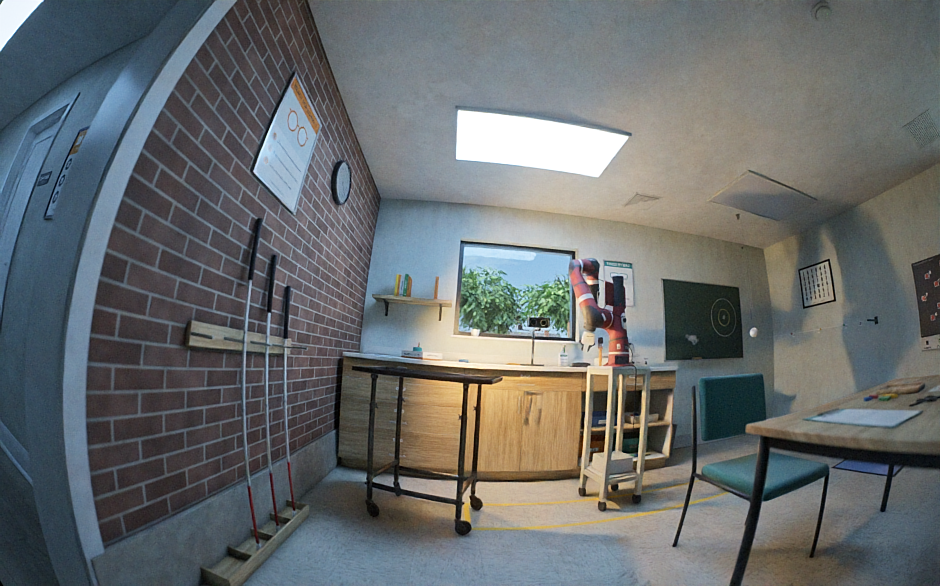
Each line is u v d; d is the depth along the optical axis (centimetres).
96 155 41.5
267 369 120.2
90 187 39.7
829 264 239.5
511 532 140.7
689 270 332.2
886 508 56.4
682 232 342.7
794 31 83.6
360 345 287.5
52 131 83.3
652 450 250.3
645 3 103.4
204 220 83.1
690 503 151.9
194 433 76.4
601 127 196.0
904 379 68.2
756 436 272.4
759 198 236.6
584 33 128.1
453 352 293.1
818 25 72.4
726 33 103.7
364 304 295.8
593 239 329.5
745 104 144.0
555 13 119.3
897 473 75.8
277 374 138.6
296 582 76.7
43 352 30.0
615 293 207.4
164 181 62.5
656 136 195.7
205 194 81.6
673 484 188.5
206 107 72.3
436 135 221.8
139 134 48.4
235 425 100.9
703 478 104.7
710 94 146.4
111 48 87.6
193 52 57.2
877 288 173.3
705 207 278.6
